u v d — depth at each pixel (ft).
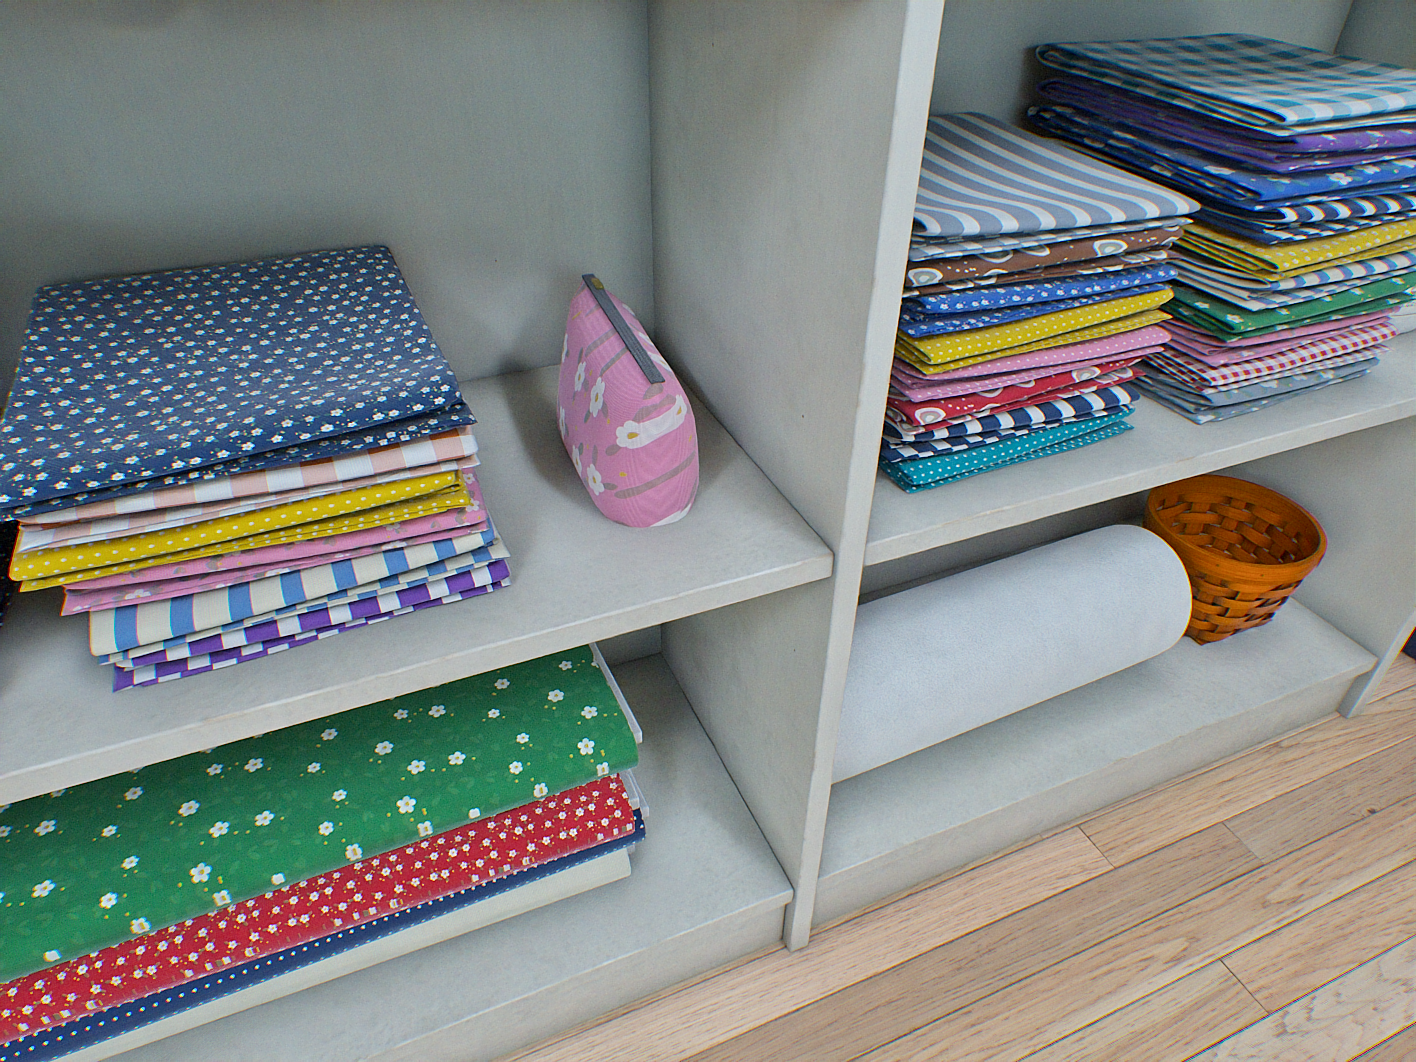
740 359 2.234
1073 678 3.157
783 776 2.623
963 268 1.908
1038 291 2.005
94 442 1.475
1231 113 2.145
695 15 2.032
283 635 1.716
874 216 1.581
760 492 2.186
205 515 1.527
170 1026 2.328
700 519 2.097
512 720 2.508
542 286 2.551
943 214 1.867
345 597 1.732
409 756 2.402
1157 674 3.487
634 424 1.887
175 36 1.933
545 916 2.673
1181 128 2.331
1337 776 3.533
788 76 1.734
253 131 2.081
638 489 1.990
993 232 1.870
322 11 2.009
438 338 2.516
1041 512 2.215
